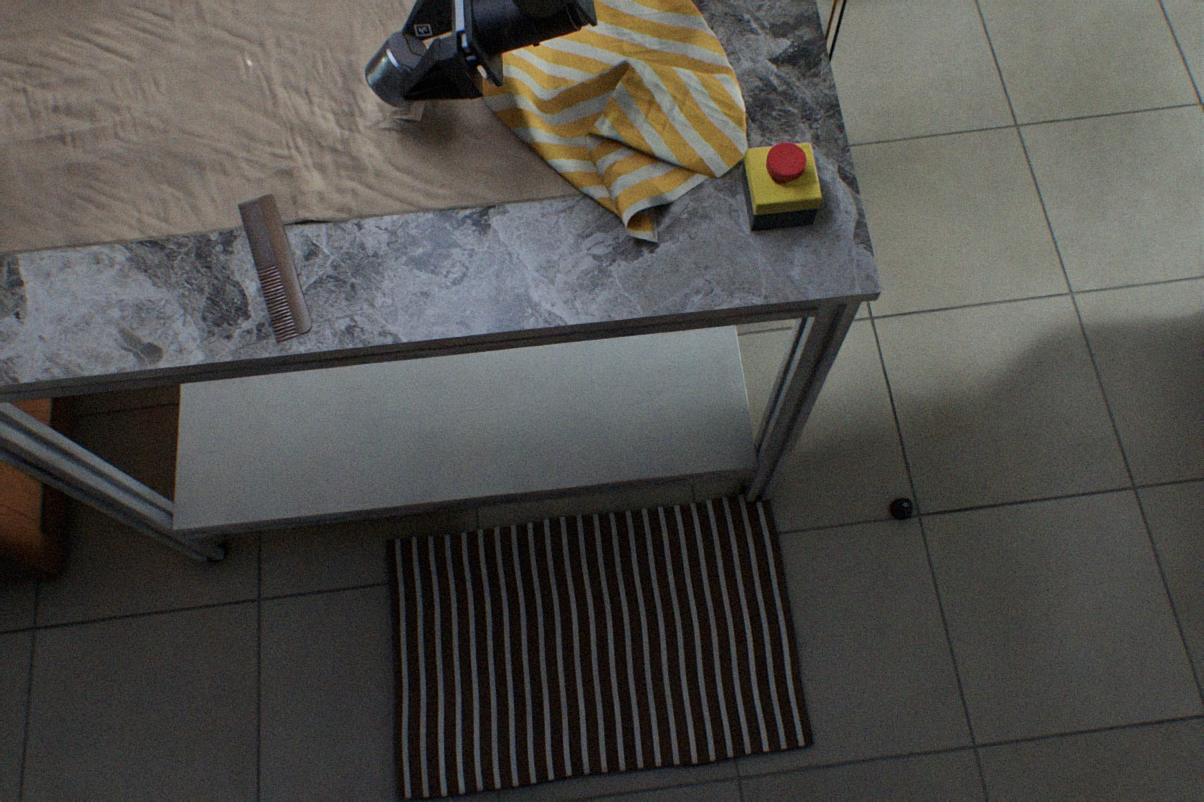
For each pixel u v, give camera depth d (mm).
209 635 1781
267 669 1756
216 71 1161
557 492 1637
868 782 1667
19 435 1214
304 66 1161
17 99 1153
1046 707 1704
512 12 955
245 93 1148
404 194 1095
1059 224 2040
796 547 1813
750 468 1626
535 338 1085
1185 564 1785
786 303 1042
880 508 1836
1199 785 1655
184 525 1611
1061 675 1722
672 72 1099
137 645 1777
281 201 1095
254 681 1749
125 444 1915
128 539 1847
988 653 1739
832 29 2232
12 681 1759
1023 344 1946
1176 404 1894
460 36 960
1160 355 1931
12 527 1625
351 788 1683
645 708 1711
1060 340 1947
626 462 1632
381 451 1648
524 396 1678
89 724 1730
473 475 1630
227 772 1696
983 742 1686
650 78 1093
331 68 1158
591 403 1670
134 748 1714
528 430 1656
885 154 2110
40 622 1796
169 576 1821
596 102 1117
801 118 1120
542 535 1819
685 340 1708
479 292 1050
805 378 1306
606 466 1630
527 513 1847
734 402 1665
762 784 1670
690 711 1708
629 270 1056
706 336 1710
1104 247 2018
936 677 1726
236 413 1678
